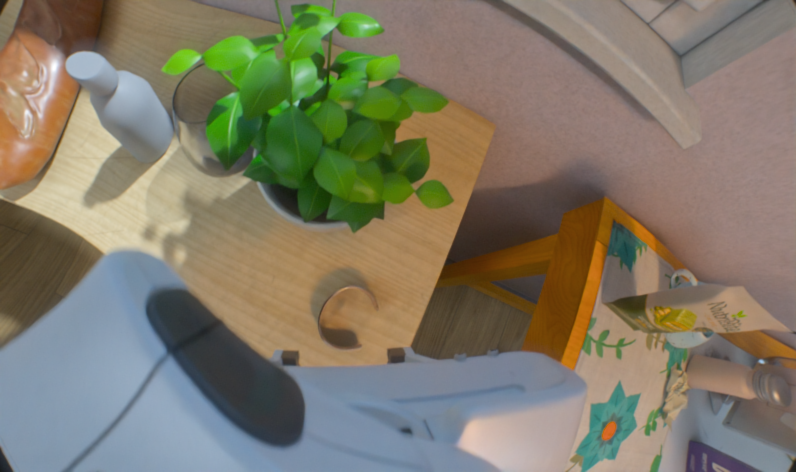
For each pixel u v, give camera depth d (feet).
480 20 0.913
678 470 1.205
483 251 2.965
